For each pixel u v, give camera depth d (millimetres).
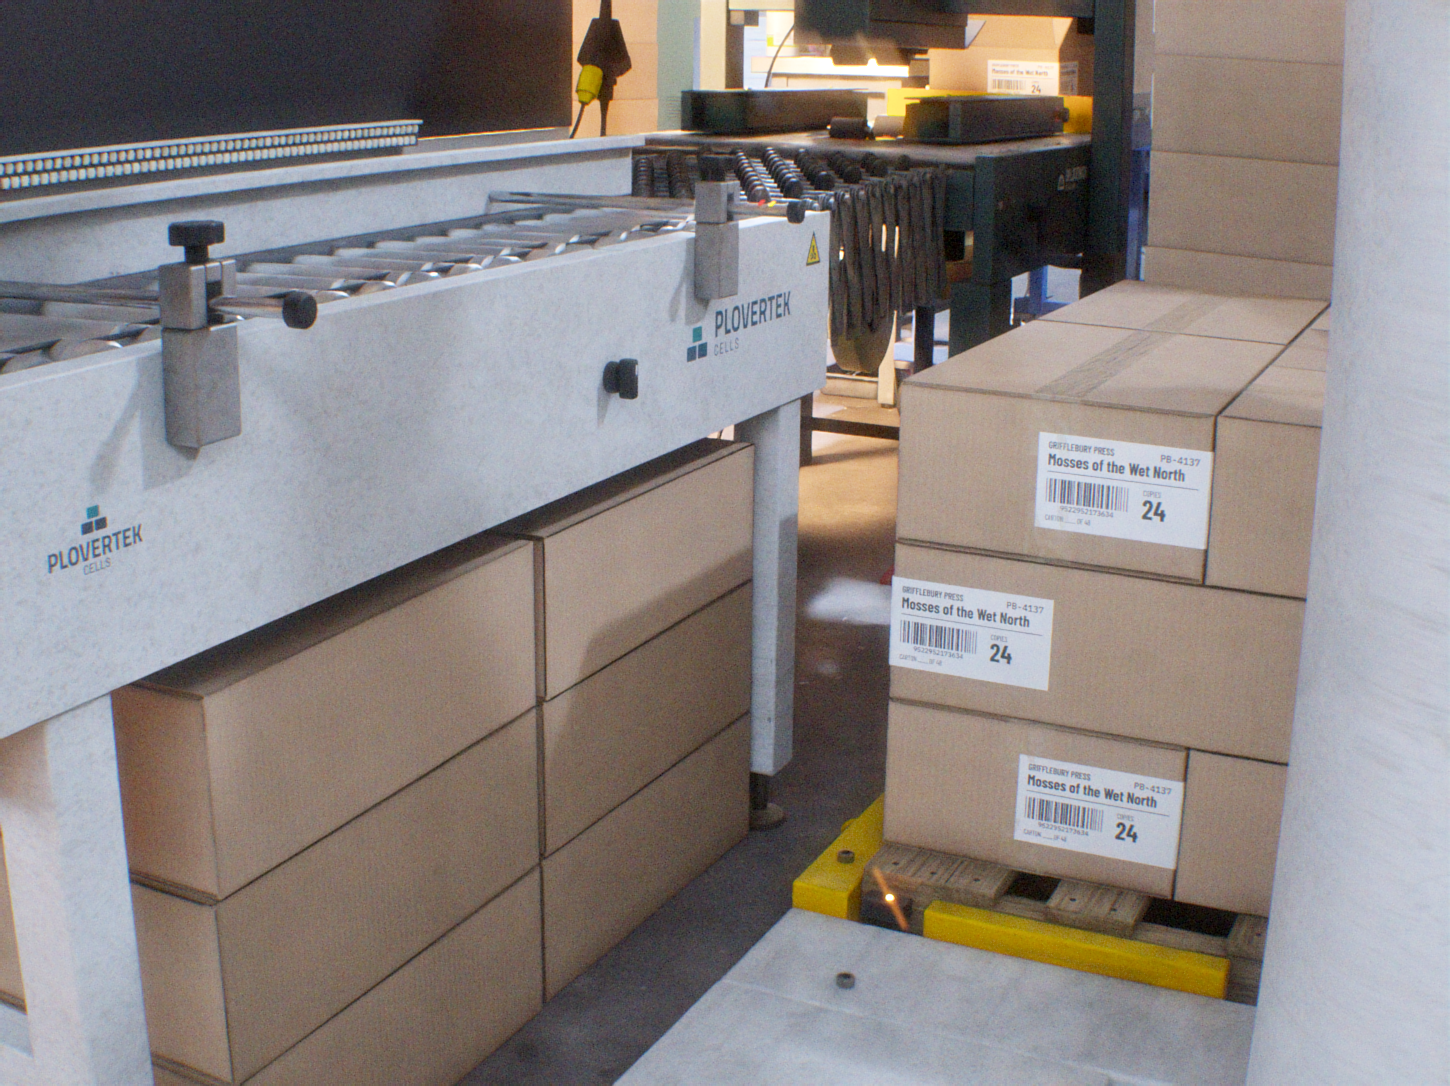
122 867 1119
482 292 1417
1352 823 892
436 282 1414
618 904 1841
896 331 4559
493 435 1458
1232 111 2679
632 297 1643
